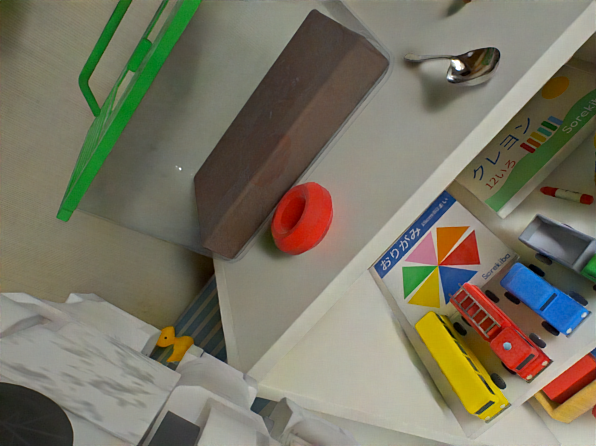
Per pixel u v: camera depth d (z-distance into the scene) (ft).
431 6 1.019
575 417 1.983
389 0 1.192
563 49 0.710
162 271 2.003
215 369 0.220
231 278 1.226
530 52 0.729
